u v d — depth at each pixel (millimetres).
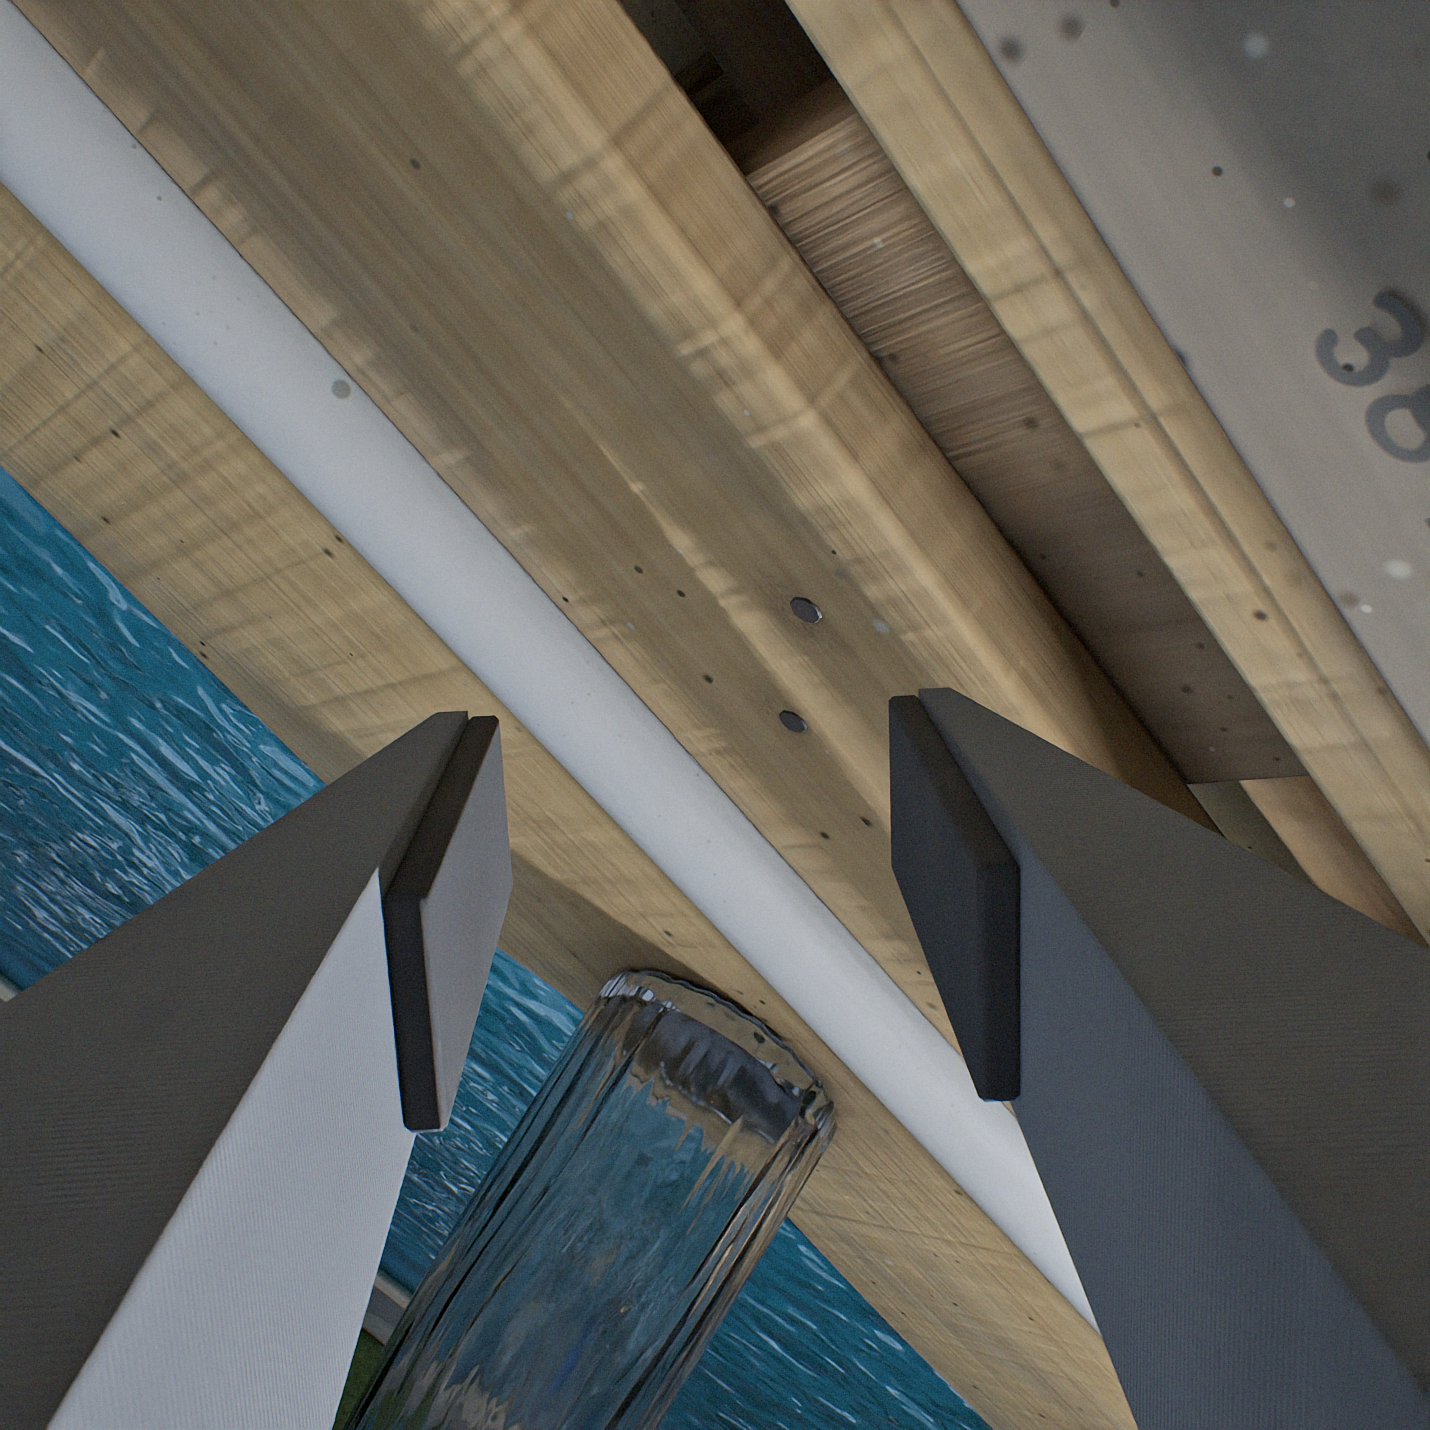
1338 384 182
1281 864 722
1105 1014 60
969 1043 79
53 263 341
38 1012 58
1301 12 155
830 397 259
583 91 234
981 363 258
